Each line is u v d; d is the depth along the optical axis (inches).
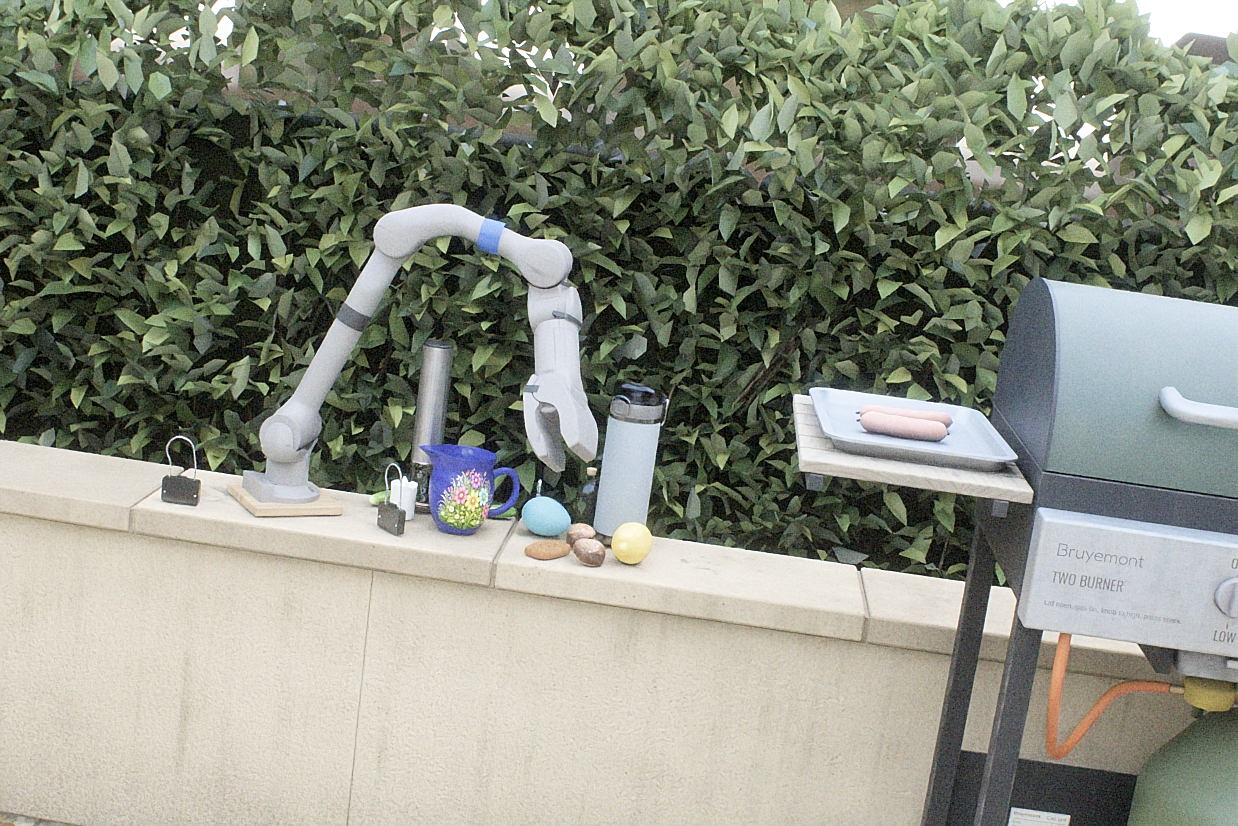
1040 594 75.15
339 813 105.05
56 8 114.12
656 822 103.51
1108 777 95.50
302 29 114.48
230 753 104.87
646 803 103.32
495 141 115.32
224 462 117.48
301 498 103.70
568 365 98.10
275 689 103.83
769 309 119.24
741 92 114.23
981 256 117.36
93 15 113.62
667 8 114.64
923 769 101.54
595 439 97.39
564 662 102.03
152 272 115.78
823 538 118.79
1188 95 111.55
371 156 113.43
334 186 113.97
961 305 110.93
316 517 103.69
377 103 113.78
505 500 121.25
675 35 112.60
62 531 103.01
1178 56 115.09
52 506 101.50
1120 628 75.16
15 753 106.07
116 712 104.97
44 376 120.41
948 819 96.71
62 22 113.43
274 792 105.13
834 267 113.49
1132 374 76.38
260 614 102.99
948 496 116.31
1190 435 75.61
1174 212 110.77
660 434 118.34
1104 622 75.16
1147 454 75.78
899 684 100.66
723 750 102.30
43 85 112.67
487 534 104.94
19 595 104.03
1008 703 78.49
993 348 109.91
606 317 120.22
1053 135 109.11
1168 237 110.12
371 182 119.73
